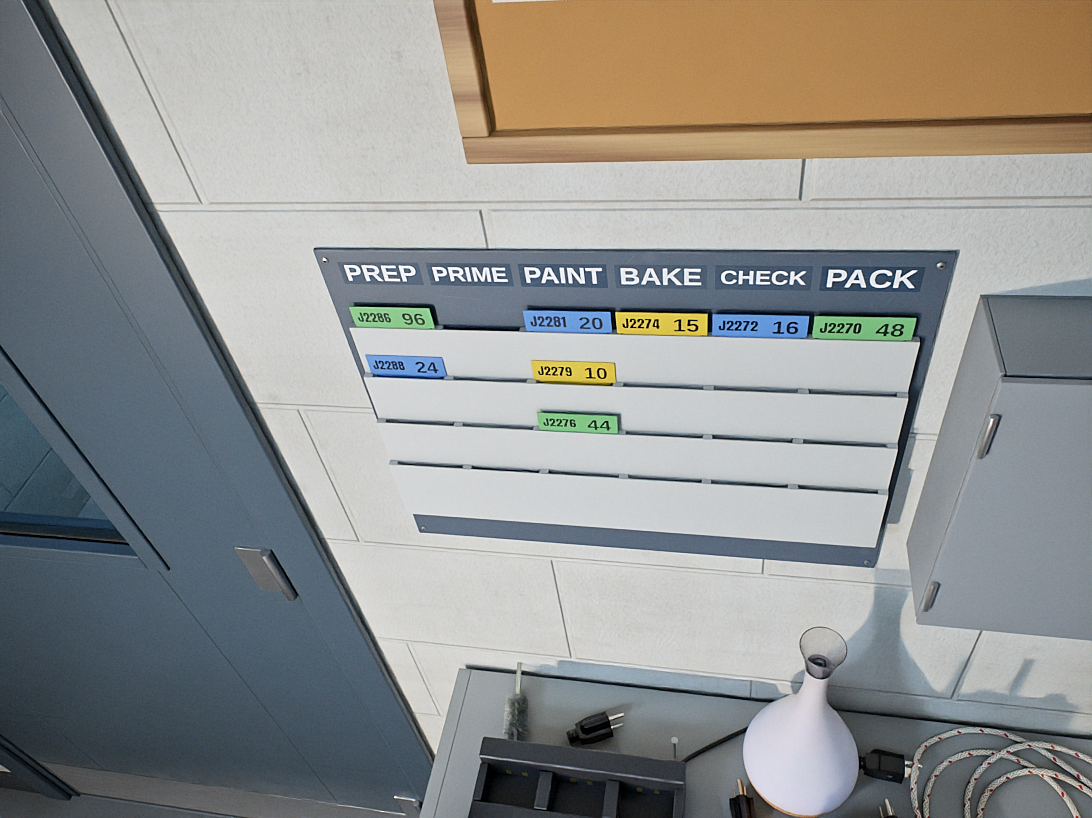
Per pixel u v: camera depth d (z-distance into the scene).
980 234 0.582
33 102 0.623
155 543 1.093
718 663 1.058
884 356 0.658
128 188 0.669
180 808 1.953
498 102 0.562
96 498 1.029
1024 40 0.480
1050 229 0.571
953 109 0.514
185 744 1.631
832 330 0.650
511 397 0.755
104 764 1.812
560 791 1.030
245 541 1.050
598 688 1.128
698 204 0.603
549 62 0.536
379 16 0.547
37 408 0.916
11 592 1.275
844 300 0.635
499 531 0.930
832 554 0.856
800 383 0.692
